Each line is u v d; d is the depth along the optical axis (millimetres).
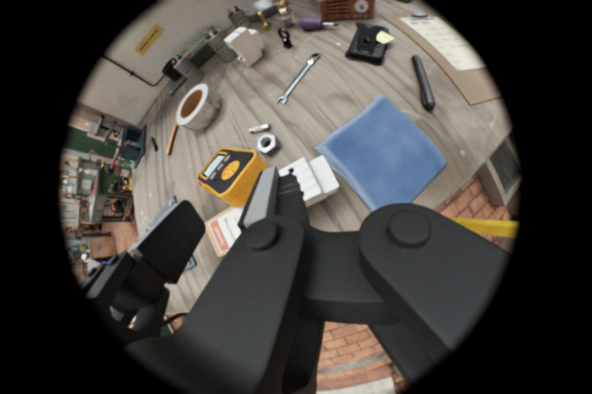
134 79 331
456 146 147
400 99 181
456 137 147
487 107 121
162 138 366
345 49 218
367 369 740
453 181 146
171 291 290
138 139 437
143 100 427
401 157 172
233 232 177
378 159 181
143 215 363
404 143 171
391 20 188
